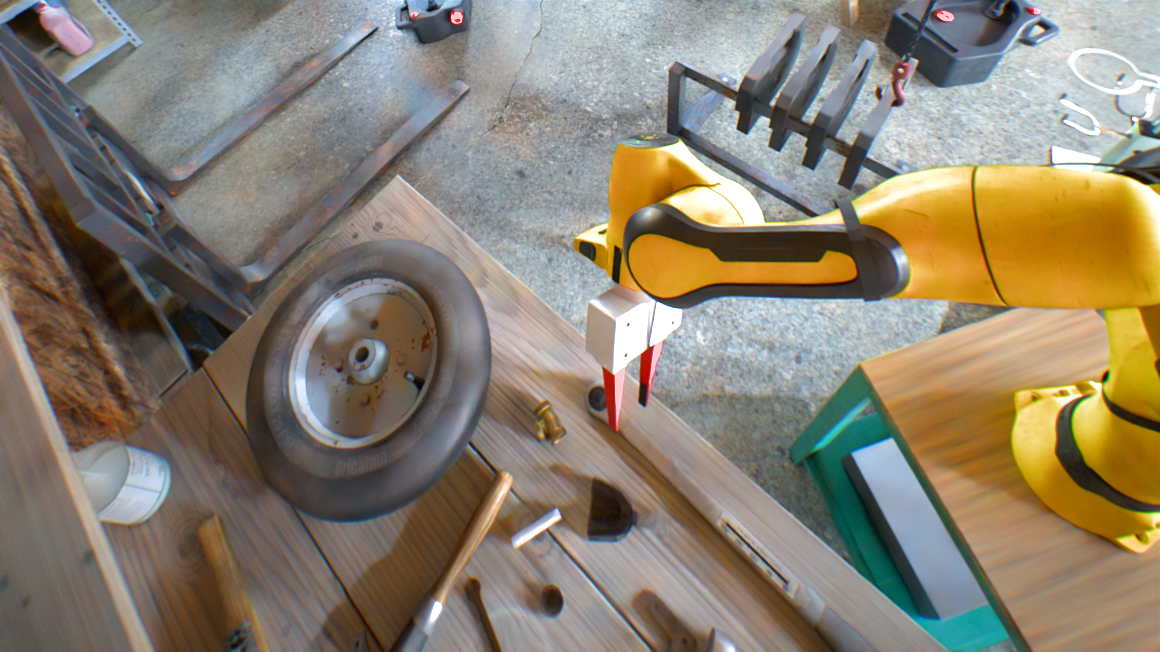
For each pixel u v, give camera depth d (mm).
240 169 2389
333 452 854
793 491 1473
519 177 2174
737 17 2527
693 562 780
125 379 1467
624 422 878
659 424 886
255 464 931
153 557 872
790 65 1934
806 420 1564
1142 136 1639
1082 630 757
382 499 814
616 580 780
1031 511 837
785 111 1611
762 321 1737
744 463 1524
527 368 964
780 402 1599
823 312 1728
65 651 439
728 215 643
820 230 524
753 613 741
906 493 1255
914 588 1197
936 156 1989
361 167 2270
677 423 884
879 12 2430
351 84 2606
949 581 1160
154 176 2252
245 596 814
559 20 2674
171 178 2324
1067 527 821
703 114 2225
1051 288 452
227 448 952
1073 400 809
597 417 904
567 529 822
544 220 2048
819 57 1691
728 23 2512
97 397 1286
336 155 2364
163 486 912
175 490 924
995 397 928
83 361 1358
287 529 870
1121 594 772
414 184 2221
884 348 1646
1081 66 2129
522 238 2017
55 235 1830
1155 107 1987
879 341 1659
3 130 2219
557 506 840
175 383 1576
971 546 822
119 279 1805
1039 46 2210
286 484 839
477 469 883
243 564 850
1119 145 1725
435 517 853
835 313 1722
